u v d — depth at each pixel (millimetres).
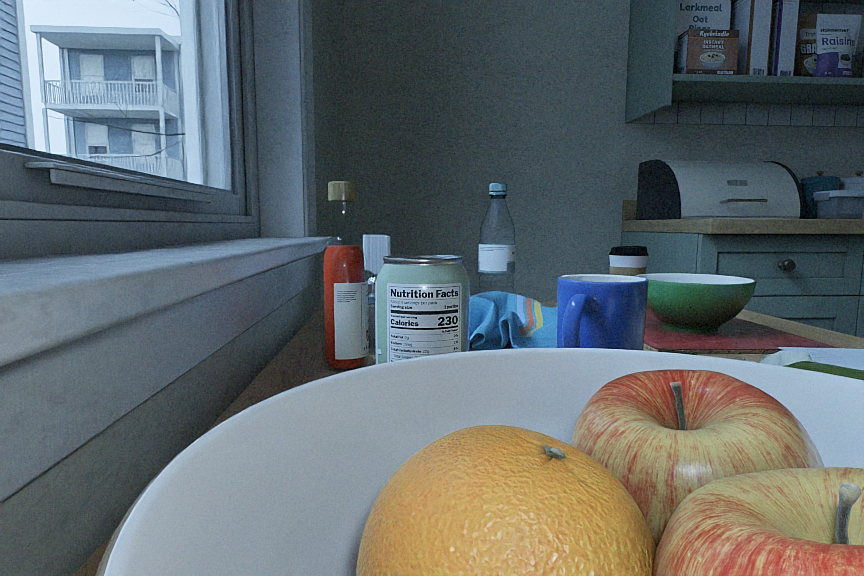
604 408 170
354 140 1794
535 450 133
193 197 627
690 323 699
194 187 686
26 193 374
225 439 154
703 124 1856
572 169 1853
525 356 254
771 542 94
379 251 778
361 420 211
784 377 221
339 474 194
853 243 1408
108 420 289
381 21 1753
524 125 1824
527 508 114
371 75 1772
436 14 1762
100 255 376
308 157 977
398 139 1803
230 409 425
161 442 386
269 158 955
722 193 1549
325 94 1300
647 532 125
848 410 204
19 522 241
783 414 154
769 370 225
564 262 1891
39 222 370
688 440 148
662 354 248
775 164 1648
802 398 215
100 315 224
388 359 360
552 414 248
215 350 460
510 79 1802
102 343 283
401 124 1797
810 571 86
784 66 1643
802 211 1560
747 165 1631
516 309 798
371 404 217
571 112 1829
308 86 974
